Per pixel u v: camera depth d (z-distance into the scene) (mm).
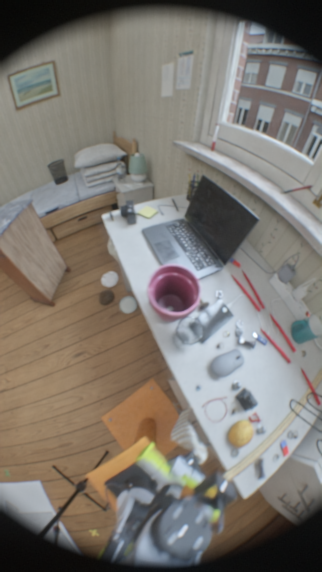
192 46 300
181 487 136
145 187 1299
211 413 337
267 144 415
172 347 430
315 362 389
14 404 770
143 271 560
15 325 1110
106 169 1418
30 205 791
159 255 582
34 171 1496
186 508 81
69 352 1058
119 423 827
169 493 127
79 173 1774
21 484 425
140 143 1225
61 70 712
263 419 316
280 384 365
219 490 97
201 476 169
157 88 657
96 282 1393
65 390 909
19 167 1325
